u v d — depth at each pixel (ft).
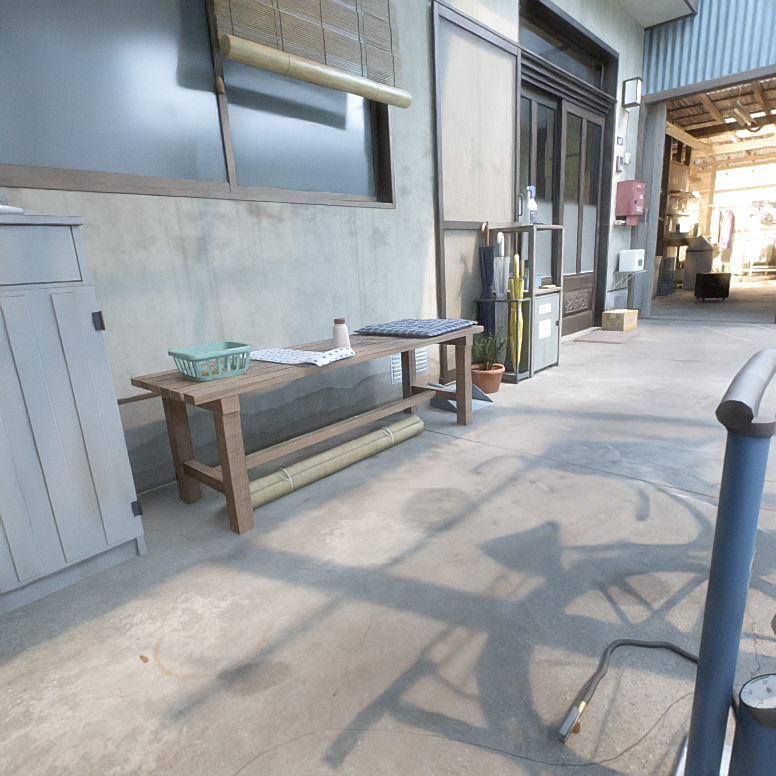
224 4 5.106
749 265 34.196
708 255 25.352
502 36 9.283
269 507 4.970
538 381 9.278
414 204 8.149
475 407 7.859
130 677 2.962
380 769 2.345
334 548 4.190
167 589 3.768
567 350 12.037
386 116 7.459
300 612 3.438
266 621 3.368
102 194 4.792
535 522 4.422
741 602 1.777
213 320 5.812
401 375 8.437
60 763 2.459
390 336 6.452
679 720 2.505
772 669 2.773
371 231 7.510
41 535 3.614
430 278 8.720
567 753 2.371
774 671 2.759
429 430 6.949
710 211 35.885
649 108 15.401
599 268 15.002
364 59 6.563
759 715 1.757
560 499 4.809
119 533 4.012
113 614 3.522
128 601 3.654
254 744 2.502
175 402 4.902
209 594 3.683
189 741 2.537
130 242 5.034
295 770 2.362
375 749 2.442
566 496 4.861
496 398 8.325
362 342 6.152
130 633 3.326
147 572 3.997
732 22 13.350
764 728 1.772
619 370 9.776
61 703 2.807
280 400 6.646
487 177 9.611
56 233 3.476
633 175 15.589
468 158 9.076
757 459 1.632
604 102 13.408
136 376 5.253
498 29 9.231
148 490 5.485
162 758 2.456
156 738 2.563
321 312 7.000
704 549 3.897
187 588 3.767
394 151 7.645
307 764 2.387
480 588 3.584
